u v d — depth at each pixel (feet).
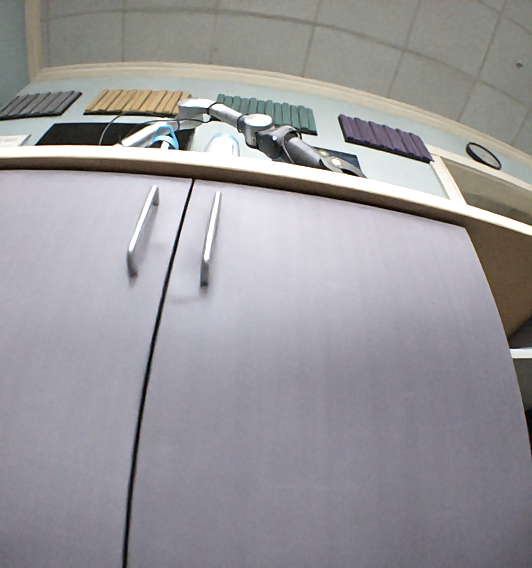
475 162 6.406
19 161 1.690
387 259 1.677
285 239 1.646
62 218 1.526
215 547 0.838
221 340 1.288
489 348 1.440
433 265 1.712
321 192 1.893
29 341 1.134
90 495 0.863
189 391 1.150
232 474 0.999
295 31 6.057
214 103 2.846
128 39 6.089
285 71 6.834
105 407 1.058
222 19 5.864
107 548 0.764
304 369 1.266
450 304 1.568
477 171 6.271
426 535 0.900
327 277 1.546
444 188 5.394
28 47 5.548
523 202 6.678
